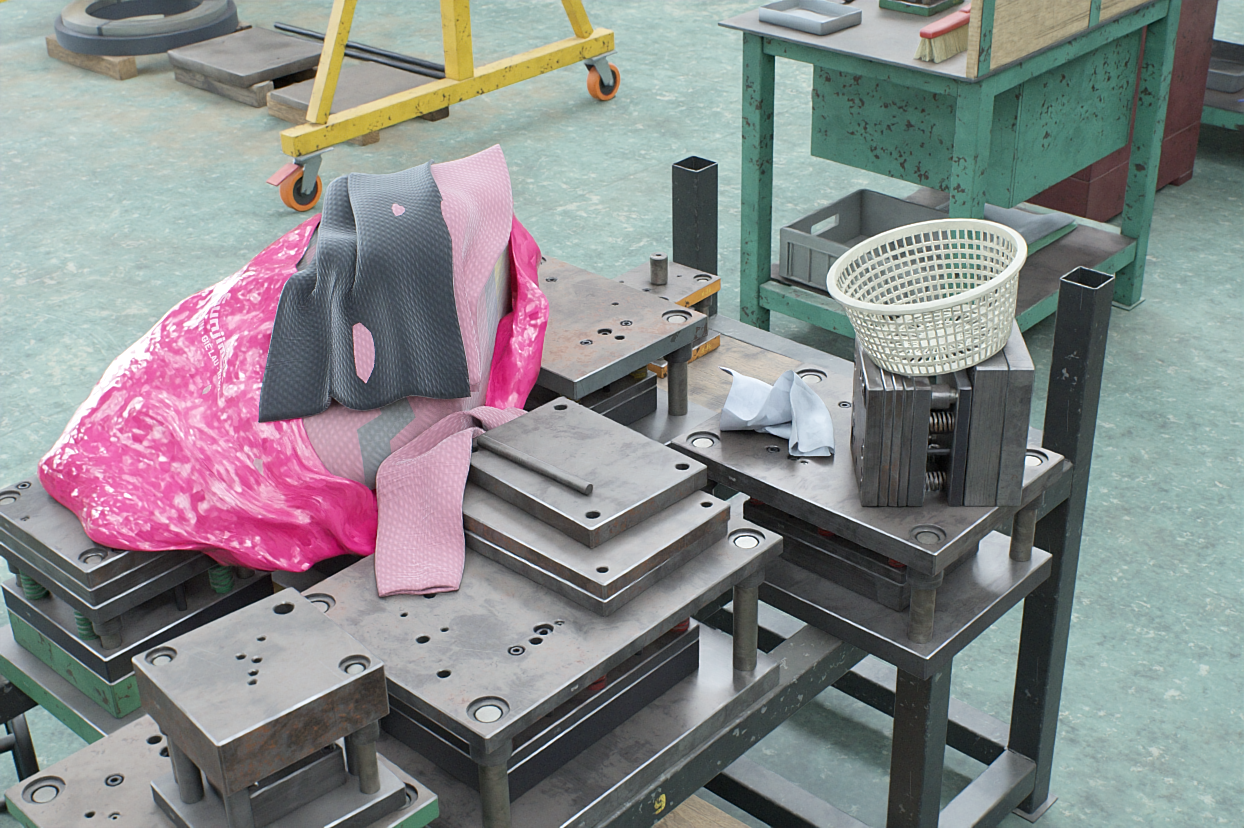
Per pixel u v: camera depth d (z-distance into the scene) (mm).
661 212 4427
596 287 2087
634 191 4565
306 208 4492
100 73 5637
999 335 1650
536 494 1604
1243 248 4126
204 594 1704
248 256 4236
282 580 1861
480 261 1744
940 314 1754
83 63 5685
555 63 5012
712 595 1575
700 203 2392
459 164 1869
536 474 1637
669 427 2036
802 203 4458
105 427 1669
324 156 4871
